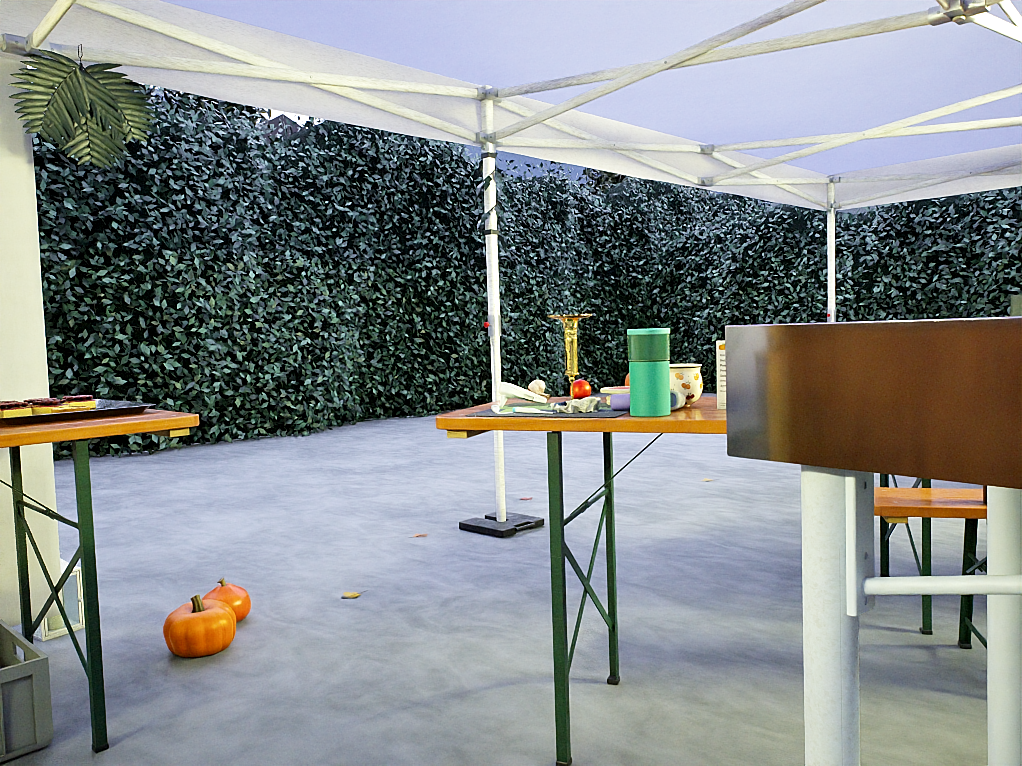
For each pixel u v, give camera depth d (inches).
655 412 65.56
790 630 99.22
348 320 333.65
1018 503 42.56
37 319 100.03
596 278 451.19
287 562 136.41
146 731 79.33
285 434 309.51
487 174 149.55
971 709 78.28
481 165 152.17
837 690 30.34
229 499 192.79
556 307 417.38
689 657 92.15
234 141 296.30
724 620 103.19
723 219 445.39
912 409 25.91
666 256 448.37
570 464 223.93
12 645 83.32
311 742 75.92
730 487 185.68
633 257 461.22
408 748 74.17
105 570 135.70
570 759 70.38
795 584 116.33
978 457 24.57
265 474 226.15
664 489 185.85
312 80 122.97
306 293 318.20
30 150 99.12
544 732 76.21
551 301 405.95
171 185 274.17
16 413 83.91
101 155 100.52
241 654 97.55
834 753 30.54
